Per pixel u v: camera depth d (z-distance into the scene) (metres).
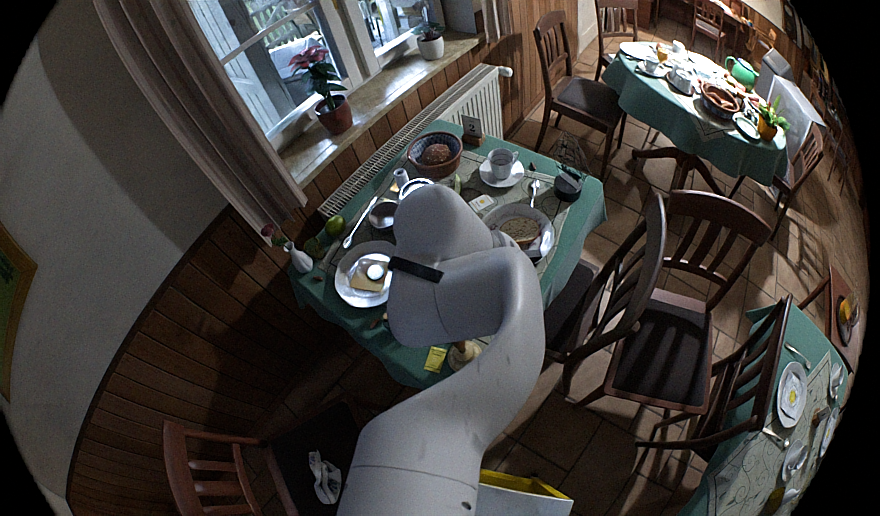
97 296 0.646
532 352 0.224
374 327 0.895
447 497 0.159
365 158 1.320
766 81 1.651
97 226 0.592
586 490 1.110
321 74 0.973
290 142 1.223
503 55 1.712
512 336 0.219
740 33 2.289
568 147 0.861
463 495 0.165
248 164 0.848
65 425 0.543
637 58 1.350
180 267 0.871
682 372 0.871
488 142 1.167
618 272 0.963
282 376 1.507
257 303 1.203
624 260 1.616
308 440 1.020
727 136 1.008
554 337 1.055
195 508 0.585
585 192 0.981
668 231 1.635
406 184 0.956
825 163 1.446
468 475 0.177
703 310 0.965
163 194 0.741
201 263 0.934
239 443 0.932
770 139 0.903
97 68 0.405
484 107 1.568
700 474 0.955
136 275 0.751
